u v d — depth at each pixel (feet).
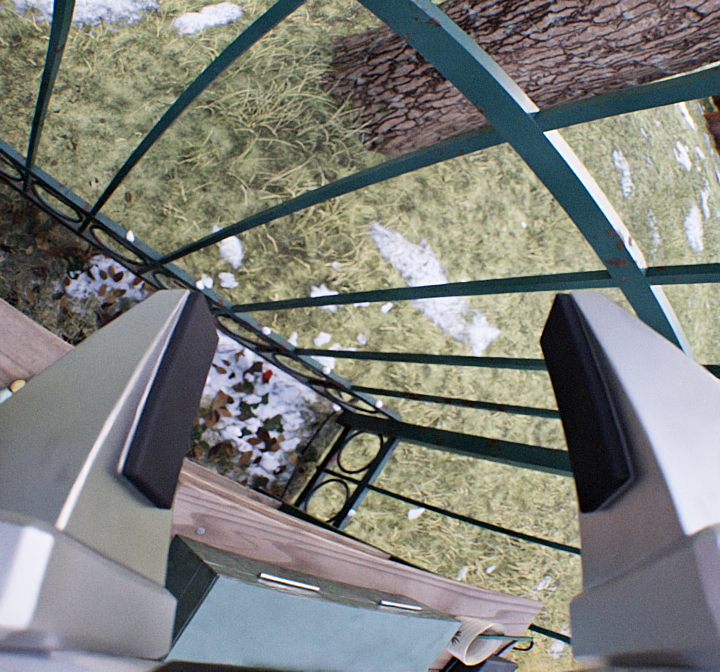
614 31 2.884
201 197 4.297
